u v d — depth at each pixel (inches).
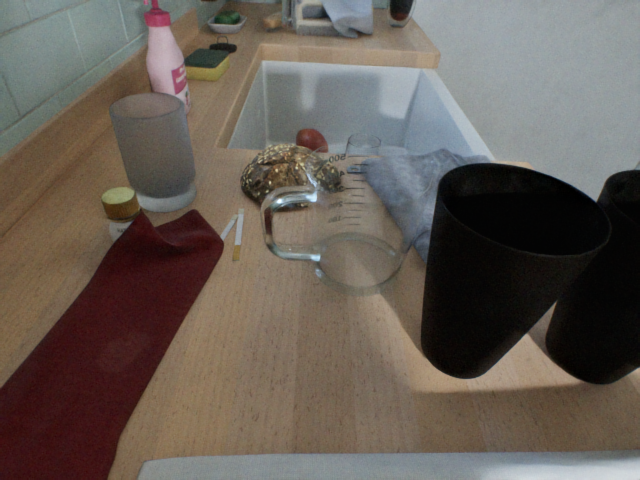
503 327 9.34
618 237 8.97
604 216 8.72
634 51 57.91
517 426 10.76
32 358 11.62
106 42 23.39
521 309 8.80
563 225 9.92
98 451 9.75
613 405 11.34
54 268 14.54
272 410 10.82
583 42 57.27
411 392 11.39
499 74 60.24
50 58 18.51
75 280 14.14
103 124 22.87
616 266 9.19
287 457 9.26
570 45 57.55
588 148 67.58
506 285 8.34
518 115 64.18
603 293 9.72
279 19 41.82
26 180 16.87
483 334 9.68
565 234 9.87
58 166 18.96
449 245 8.85
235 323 12.99
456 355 10.72
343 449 10.12
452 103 32.89
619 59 58.63
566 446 10.41
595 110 63.46
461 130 28.88
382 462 9.04
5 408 10.46
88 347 11.97
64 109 19.51
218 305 13.54
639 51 57.90
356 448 10.15
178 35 34.61
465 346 10.26
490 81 60.90
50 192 18.20
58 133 18.86
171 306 13.30
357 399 11.16
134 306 13.24
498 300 8.71
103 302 13.31
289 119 43.32
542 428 10.75
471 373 11.22
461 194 10.66
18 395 10.74
